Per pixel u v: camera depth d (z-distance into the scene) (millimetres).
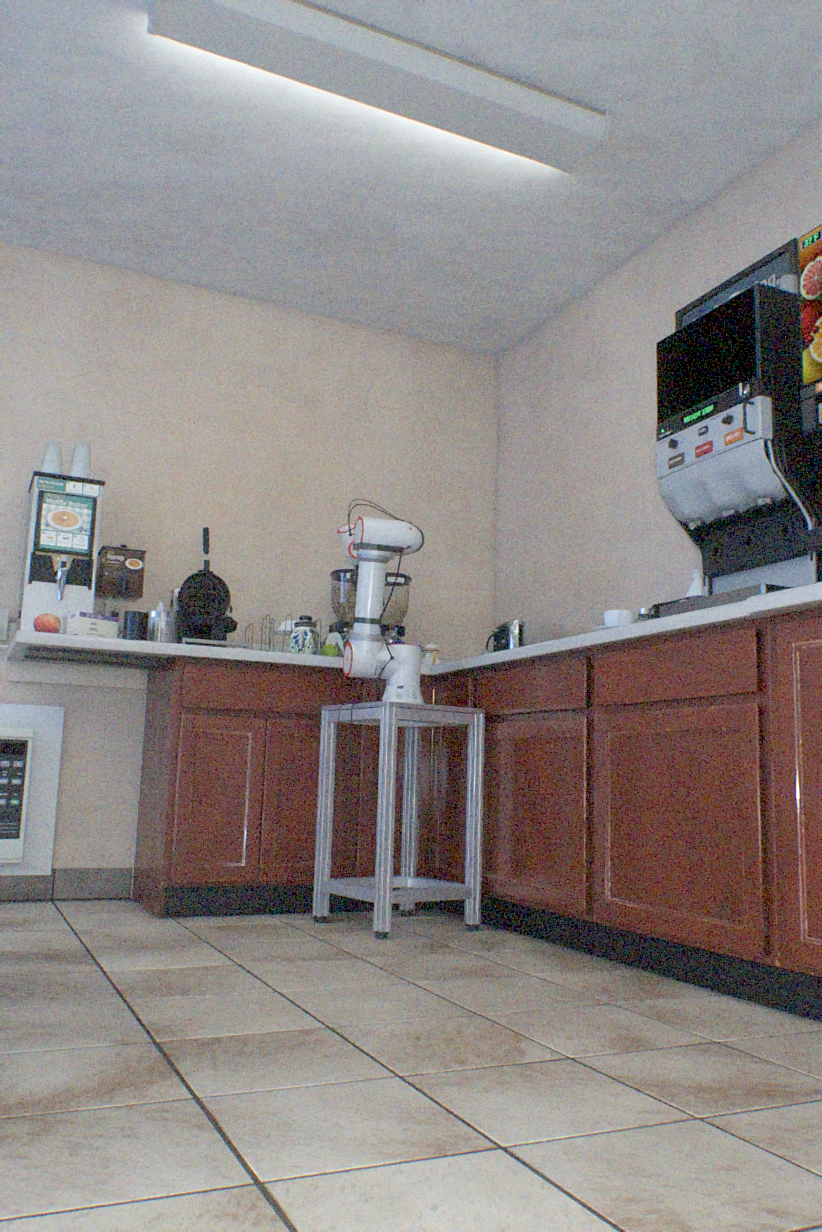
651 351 3656
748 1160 1285
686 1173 1236
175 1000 2092
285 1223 1070
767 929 2147
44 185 3463
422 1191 1160
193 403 4083
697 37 2687
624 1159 1277
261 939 2898
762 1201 1158
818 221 2961
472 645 4492
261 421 4200
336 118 3065
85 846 3681
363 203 3517
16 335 3817
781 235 3097
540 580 4218
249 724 3410
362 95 2840
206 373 4124
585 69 2822
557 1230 1069
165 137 3182
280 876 3386
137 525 3920
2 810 3485
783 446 2398
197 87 2944
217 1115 1396
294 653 3499
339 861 3483
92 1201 1105
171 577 3950
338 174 3351
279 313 4302
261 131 3138
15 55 2832
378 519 3293
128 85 2944
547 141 3020
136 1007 2019
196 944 2778
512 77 2859
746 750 2229
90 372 3920
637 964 2630
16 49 2808
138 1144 1279
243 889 3408
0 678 3633
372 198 3485
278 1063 1657
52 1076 1550
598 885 2683
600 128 2979
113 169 3360
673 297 3566
